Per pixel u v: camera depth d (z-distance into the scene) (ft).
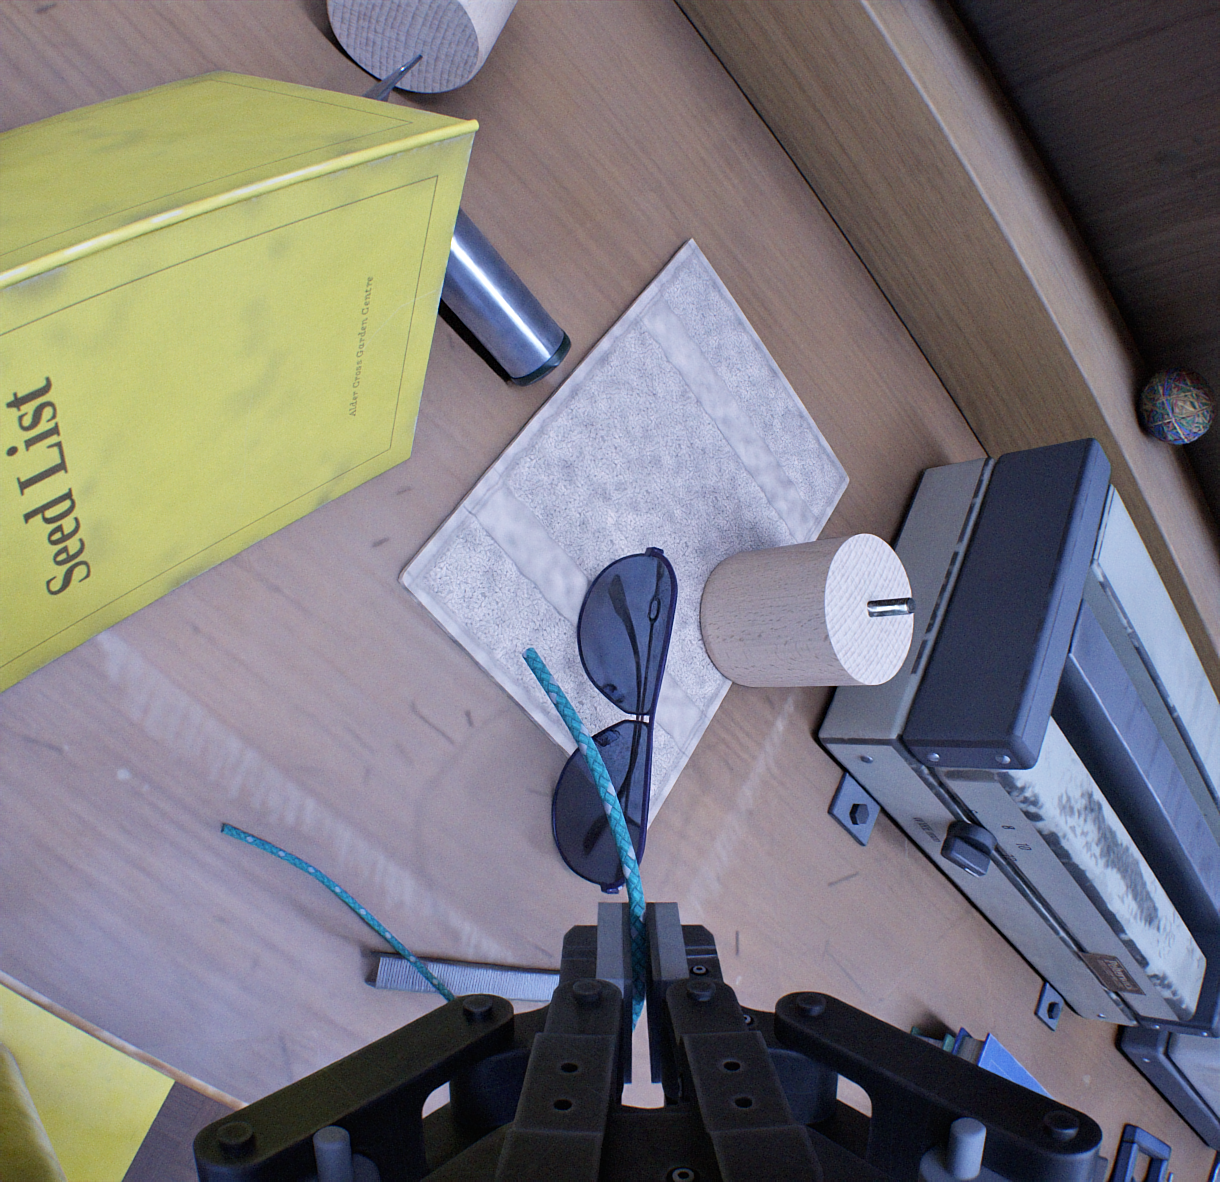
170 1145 3.560
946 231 1.867
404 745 1.257
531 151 1.471
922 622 1.772
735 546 1.675
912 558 1.906
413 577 1.271
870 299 2.040
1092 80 1.845
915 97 1.665
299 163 0.808
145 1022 1.006
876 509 1.983
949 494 1.956
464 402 1.360
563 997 0.530
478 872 1.313
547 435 1.432
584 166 1.541
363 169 0.841
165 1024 1.020
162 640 1.067
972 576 1.761
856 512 1.936
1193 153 1.856
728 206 1.764
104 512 0.892
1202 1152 3.247
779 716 1.736
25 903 0.939
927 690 1.655
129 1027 0.993
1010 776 1.575
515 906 1.345
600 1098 0.410
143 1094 3.489
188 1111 3.633
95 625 1.000
